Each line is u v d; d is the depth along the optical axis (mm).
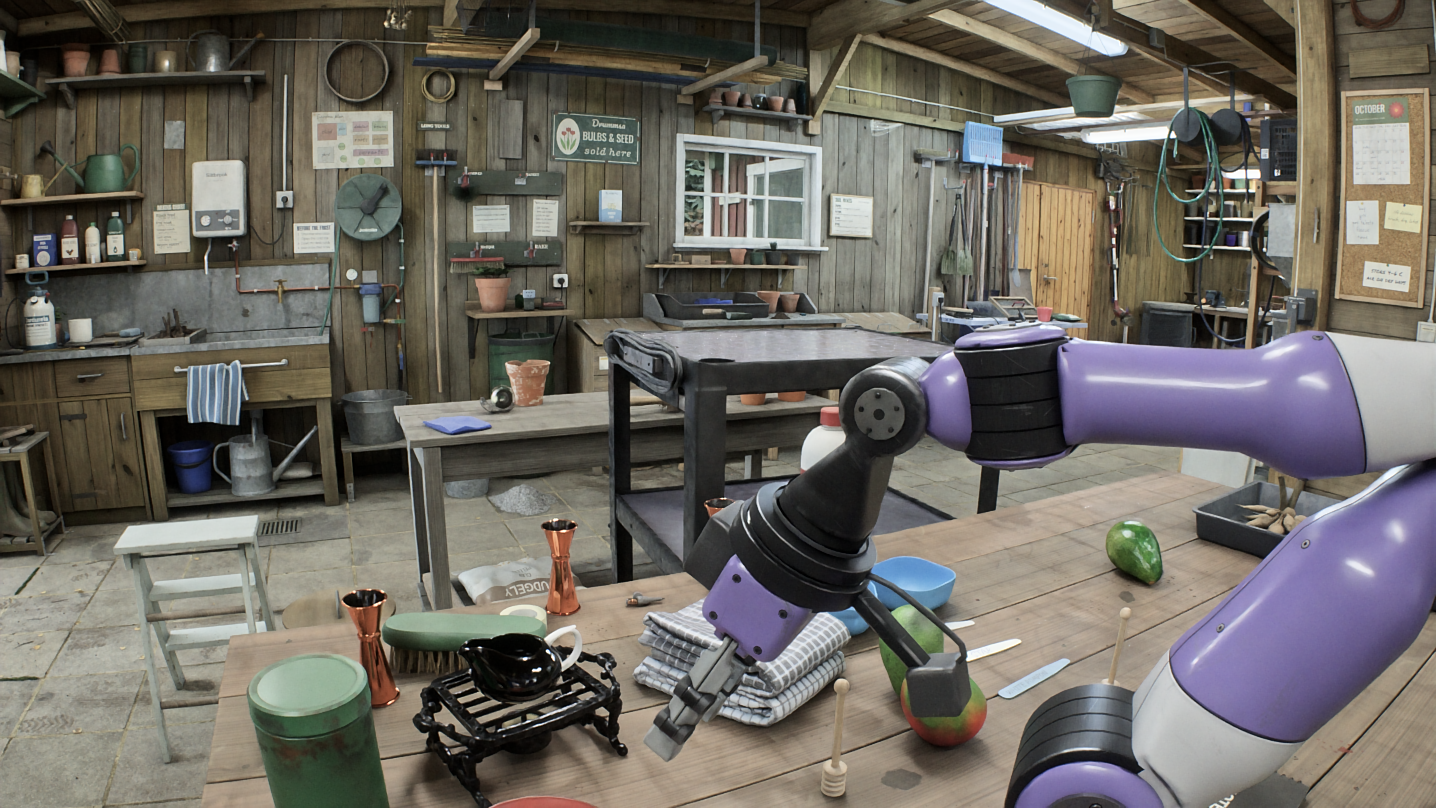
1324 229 2214
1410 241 1990
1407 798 490
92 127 3284
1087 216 6582
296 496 3829
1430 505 214
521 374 2188
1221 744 249
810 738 688
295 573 2874
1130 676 765
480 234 4327
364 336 4139
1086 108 3086
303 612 1965
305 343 3501
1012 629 893
